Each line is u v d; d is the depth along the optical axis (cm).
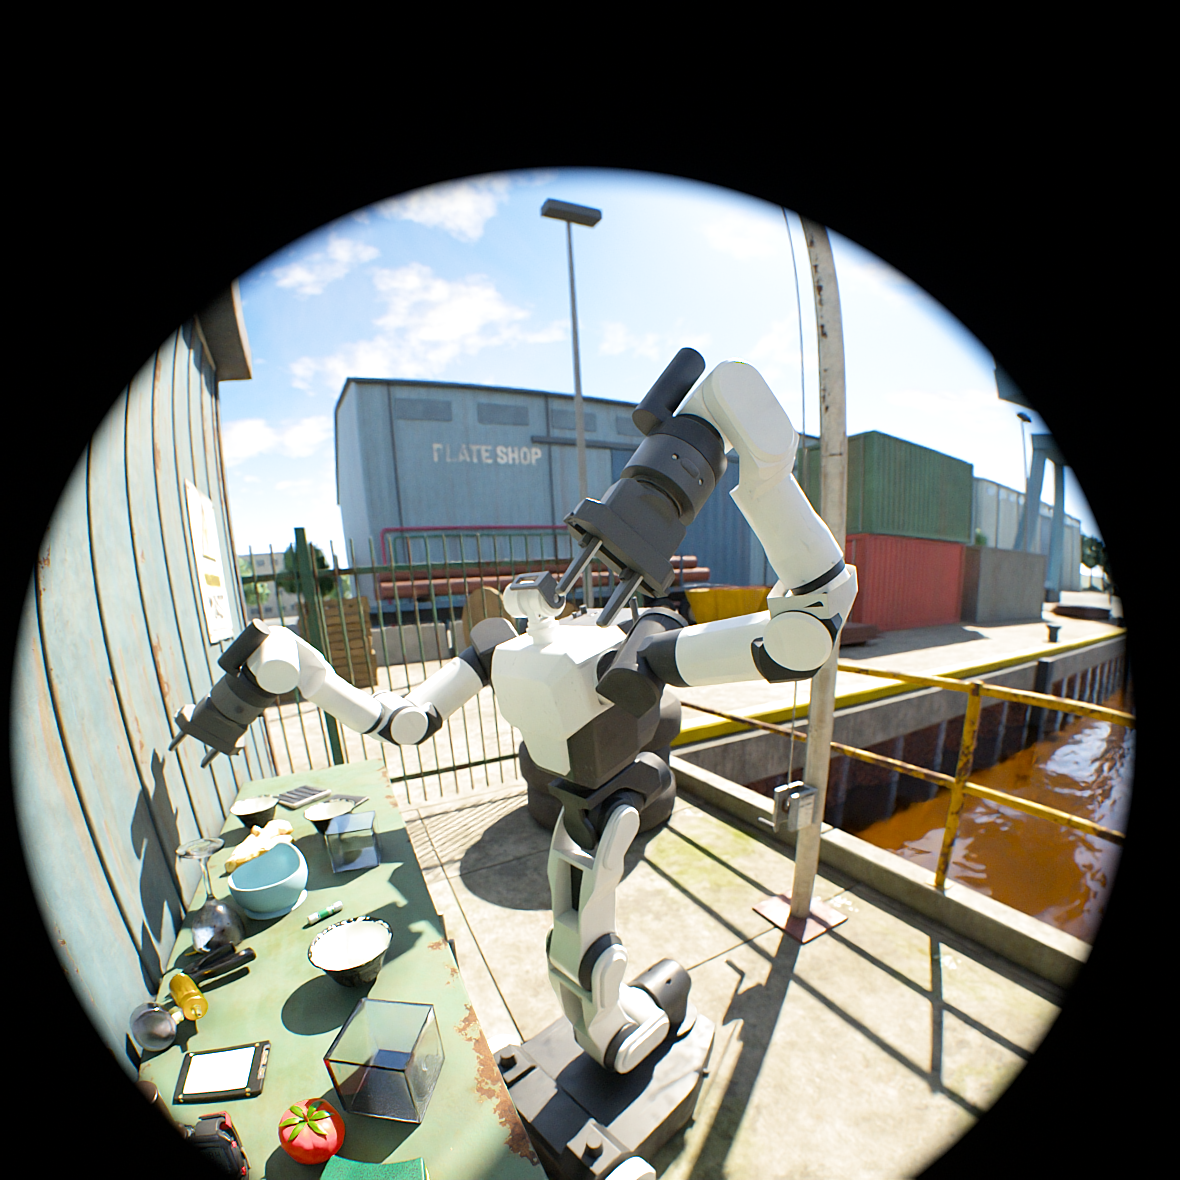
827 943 196.3
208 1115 33.8
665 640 72.0
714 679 68.0
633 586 47.6
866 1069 138.3
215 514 141.5
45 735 42.7
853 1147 114.6
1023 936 163.8
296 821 104.8
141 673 73.6
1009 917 174.5
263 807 105.2
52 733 44.3
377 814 106.7
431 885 256.9
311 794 116.8
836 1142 117.2
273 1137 38.2
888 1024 153.4
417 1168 34.4
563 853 111.6
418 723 95.3
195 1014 48.1
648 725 102.6
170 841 72.7
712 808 327.0
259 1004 54.5
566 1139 110.5
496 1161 37.4
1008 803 170.7
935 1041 143.0
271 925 69.6
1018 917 173.3
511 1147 38.6
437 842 302.2
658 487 45.7
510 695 94.2
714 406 44.3
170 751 78.3
